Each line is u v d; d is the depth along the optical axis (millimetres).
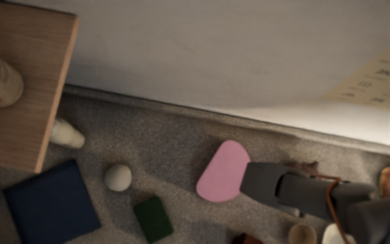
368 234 540
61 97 1024
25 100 532
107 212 973
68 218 960
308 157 1008
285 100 777
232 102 868
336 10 419
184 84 801
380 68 540
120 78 848
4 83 478
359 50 501
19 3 559
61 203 965
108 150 1001
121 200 979
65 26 552
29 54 543
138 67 747
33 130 524
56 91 535
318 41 498
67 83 989
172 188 987
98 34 619
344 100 704
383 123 805
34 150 520
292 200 730
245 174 800
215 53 604
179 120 1019
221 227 972
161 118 1019
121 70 788
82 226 956
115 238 963
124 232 966
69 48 549
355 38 472
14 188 970
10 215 968
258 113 920
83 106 1021
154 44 615
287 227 975
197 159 1002
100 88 975
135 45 635
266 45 540
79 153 999
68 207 964
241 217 978
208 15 486
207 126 1018
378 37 459
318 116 847
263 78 674
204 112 983
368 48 491
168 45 608
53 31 550
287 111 854
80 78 914
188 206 980
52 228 954
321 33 476
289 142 1014
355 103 709
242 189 793
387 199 569
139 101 985
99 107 1021
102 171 991
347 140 978
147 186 987
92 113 1018
